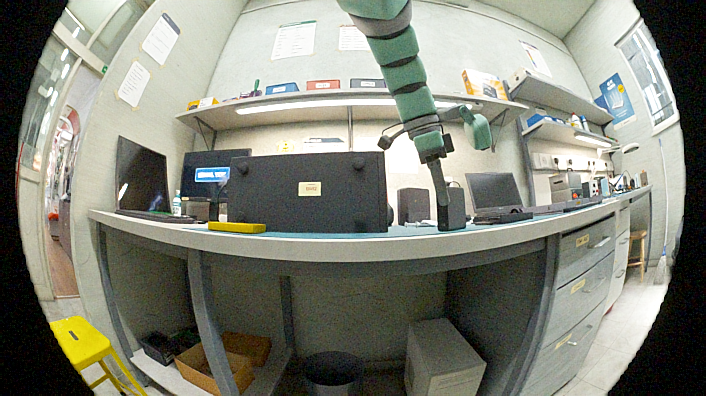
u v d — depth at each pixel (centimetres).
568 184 67.6
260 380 50.5
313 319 90.4
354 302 92.0
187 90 97.2
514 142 105.8
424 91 33.0
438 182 34.8
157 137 77.8
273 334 88.4
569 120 93.7
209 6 91.7
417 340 60.9
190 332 69.6
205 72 111.8
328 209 45.8
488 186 93.2
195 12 80.6
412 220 77.9
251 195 47.2
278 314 90.9
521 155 104.0
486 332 52.4
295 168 48.0
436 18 127.9
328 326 89.5
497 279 54.6
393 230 51.4
